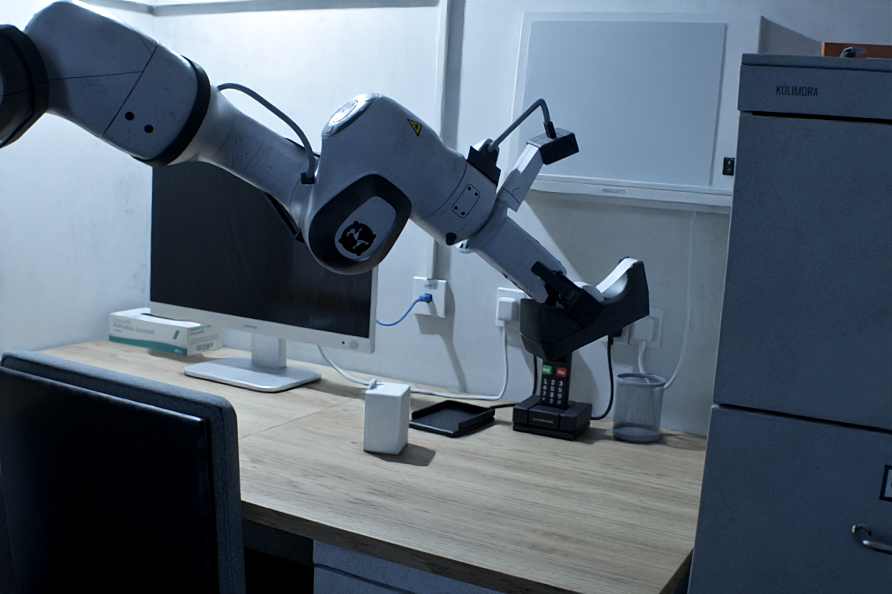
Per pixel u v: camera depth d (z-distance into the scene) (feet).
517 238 3.395
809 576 3.210
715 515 3.353
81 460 4.098
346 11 6.264
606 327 3.700
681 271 5.402
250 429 5.045
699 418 5.437
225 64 6.783
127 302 7.219
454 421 5.308
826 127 3.042
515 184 3.453
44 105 2.722
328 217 3.185
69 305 6.724
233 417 3.803
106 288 7.016
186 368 6.106
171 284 6.382
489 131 5.873
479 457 4.811
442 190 3.269
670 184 5.066
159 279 6.430
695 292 5.376
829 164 3.050
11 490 4.406
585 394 5.756
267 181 3.483
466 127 5.944
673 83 5.137
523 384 5.943
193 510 3.812
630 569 3.554
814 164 3.074
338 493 4.197
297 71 6.495
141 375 6.011
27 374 4.211
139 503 3.965
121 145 2.962
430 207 3.293
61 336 6.692
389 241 3.255
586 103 5.369
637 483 4.531
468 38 5.873
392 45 6.128
